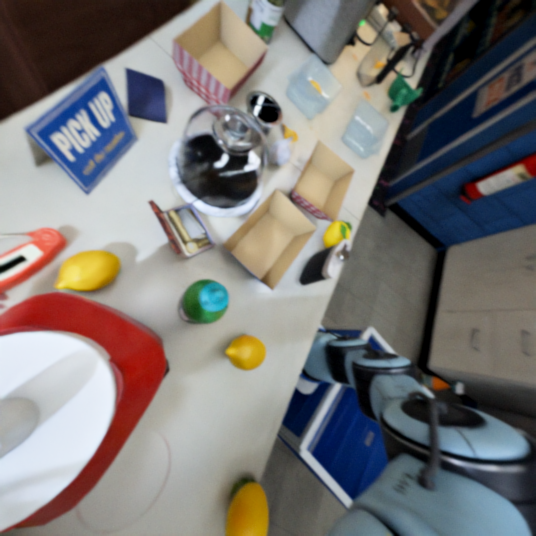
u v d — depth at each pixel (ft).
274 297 1.528
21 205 1.122
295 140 1.945
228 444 1.218
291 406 2.993
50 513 0.527
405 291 6.958
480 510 0.526
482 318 5.709
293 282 1.613
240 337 1.230
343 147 2.181
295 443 2.483
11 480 0.420
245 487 1.135
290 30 2.260
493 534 0.489
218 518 1.133
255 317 1.444
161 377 0.698
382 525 0.453
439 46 11.873
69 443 0.456
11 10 1.340
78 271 0.966
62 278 0.958
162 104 1.491
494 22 9.305
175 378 1.194
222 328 1.349
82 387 0.480
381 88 2.673
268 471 4.309
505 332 5.231
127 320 0.716
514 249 6.095
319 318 1.626
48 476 0.438
